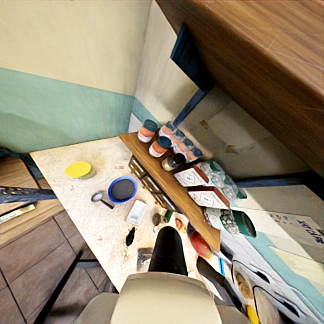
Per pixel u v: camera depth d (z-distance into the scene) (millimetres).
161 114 409
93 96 347
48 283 594
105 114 452
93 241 331
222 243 448
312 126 68
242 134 250
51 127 351
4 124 266
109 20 222
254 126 226
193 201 271
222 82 155
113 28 236
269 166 246
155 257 174
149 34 279
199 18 64
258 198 309
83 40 224
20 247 613
